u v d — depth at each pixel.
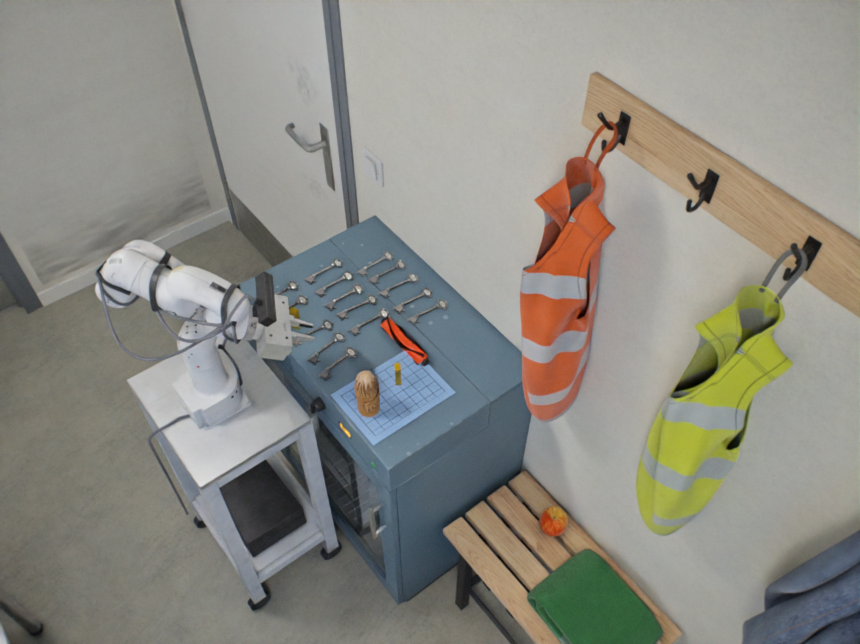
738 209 1.197
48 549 2.632
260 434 1.948
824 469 1.351
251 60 2.472
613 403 1.786
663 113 1.249
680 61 1.174
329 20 1.945
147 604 2.523
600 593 2.042
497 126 1.621
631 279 1.517
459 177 1.838
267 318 1.647
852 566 1.268
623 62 1.264
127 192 3.192
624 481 1.919
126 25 2.759
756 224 1.184
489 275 1.952
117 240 3.310
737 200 1.190
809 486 1.402
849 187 1.054
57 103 2.783
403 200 2.127
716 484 1.421
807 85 1.030
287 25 2.148
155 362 3.112
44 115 2.781
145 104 2.995
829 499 1.378
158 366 2.072
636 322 1.571
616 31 1.244
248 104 2.683
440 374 1.961
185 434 1.946
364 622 2.495
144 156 3.135
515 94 1.523
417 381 1.944
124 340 3.177
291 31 2.147
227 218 3.599
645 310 1.529
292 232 2.978
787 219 1.134
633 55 1.240
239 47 2.498
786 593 1.519
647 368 1.617
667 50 1.183
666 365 1.561
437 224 2.039
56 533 2.667
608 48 1.275
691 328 1.448
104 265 1.659
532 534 2.204
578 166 1.356
